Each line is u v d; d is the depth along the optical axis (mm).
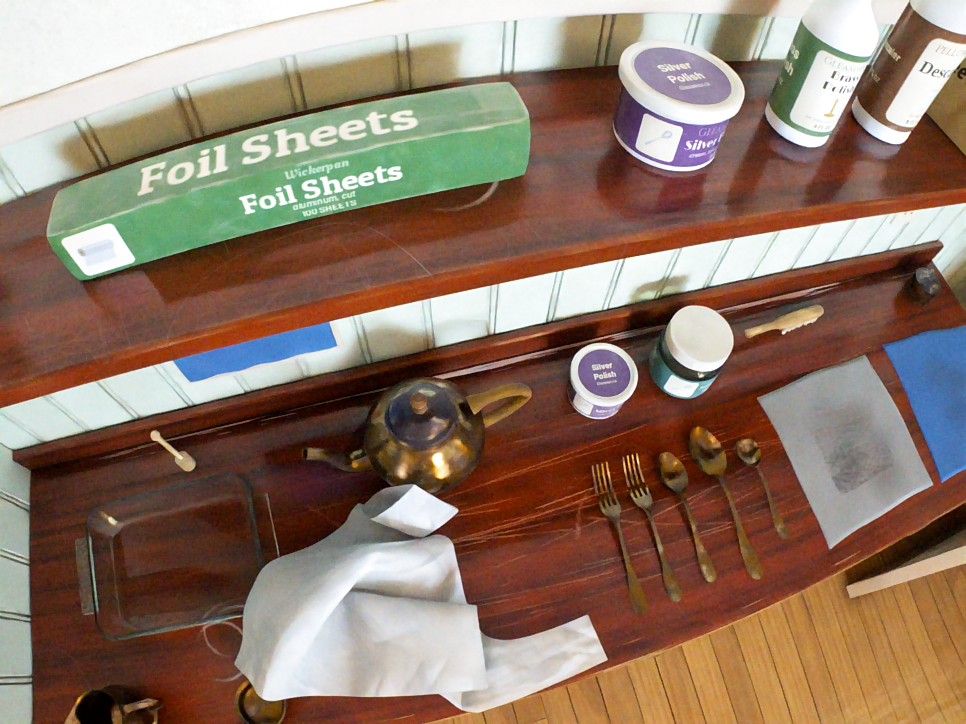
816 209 382
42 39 293
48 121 334
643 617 665
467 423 672
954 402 804
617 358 765
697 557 697
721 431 780
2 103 316
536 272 363
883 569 1451
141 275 342
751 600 672
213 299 333
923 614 1469
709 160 390
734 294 847
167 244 339
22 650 595
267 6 335
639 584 682
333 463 657
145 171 321
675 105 338
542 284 724
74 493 715
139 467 739
